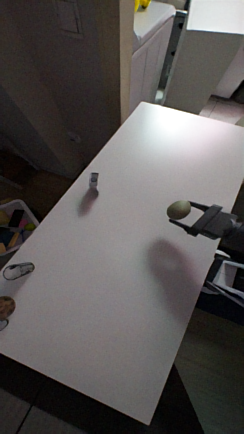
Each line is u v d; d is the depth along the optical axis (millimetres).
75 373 328
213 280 420
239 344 928
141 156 531
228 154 538
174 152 539
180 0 1124
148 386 322
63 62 536
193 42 821
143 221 449
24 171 1341
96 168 512
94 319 363
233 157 534
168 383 552
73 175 1264
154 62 842
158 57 847
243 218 1173
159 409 448
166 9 685
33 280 391
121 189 485
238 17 822
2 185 1290
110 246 423
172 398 498
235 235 278
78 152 1159
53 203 1238
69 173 1215
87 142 981
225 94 1617
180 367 887
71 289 384
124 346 345
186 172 510
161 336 353
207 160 528
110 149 540
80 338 350
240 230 274
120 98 587
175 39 1328
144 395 317
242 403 837
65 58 521
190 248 423
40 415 340
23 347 343
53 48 503
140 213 457
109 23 391
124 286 388
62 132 901
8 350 341
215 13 834
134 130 573
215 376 875
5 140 938
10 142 972
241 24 796
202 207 359
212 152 541
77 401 393
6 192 1268
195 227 321
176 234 436
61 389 407
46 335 351
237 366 892
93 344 346
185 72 965
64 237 430
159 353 342
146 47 683
